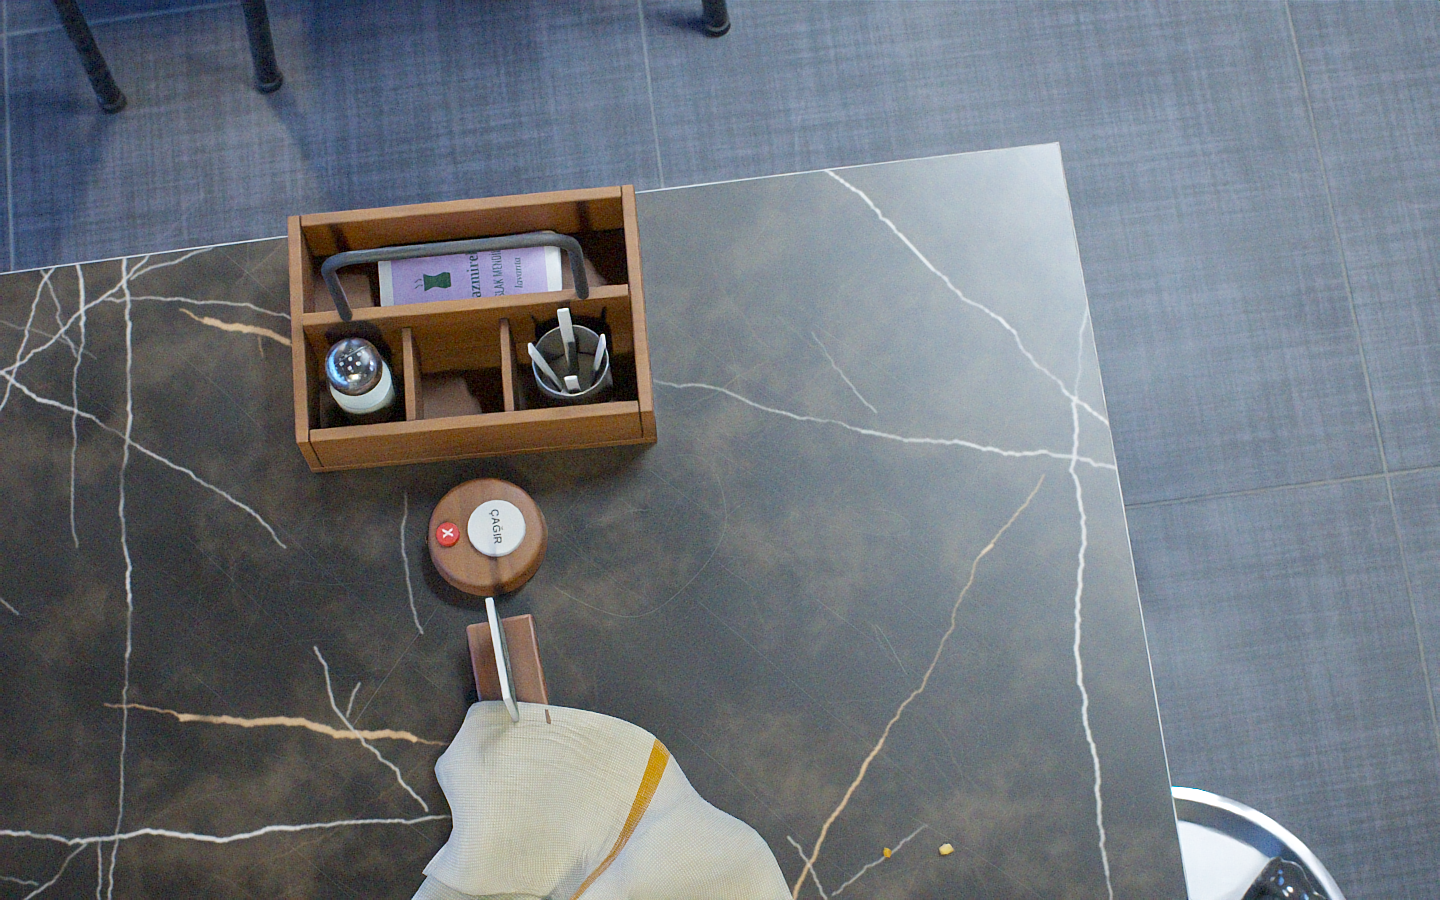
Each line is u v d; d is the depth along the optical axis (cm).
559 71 258.1
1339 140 255.1
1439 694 238.9
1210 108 256.2
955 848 161.1
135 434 169.5
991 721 163.4
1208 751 237.7
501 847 158.1
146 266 172.9
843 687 164.1
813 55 258.3
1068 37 258.6
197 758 163.2
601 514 167.6
